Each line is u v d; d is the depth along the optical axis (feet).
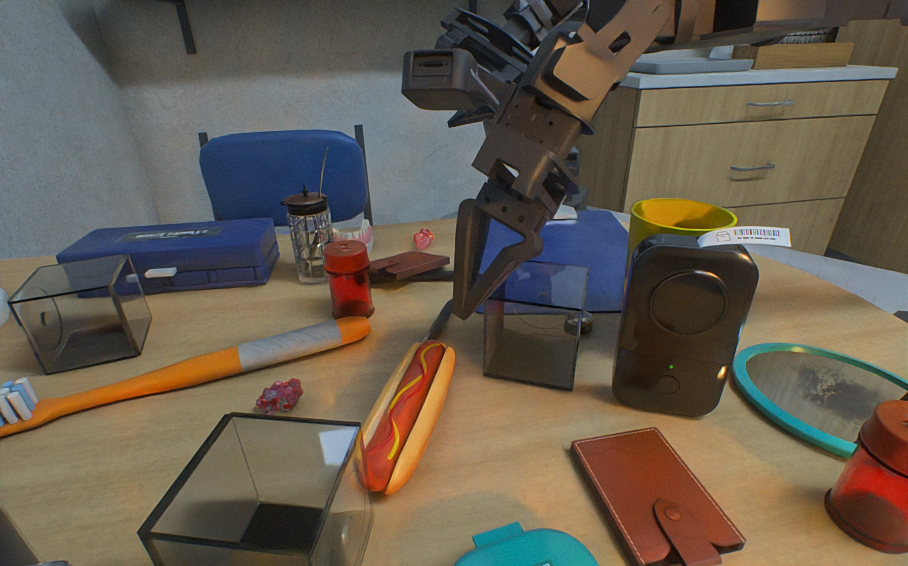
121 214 4.511
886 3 0.960
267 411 1.214
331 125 5.247
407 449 0.986
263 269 1.850
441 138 5.532
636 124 4.432
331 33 4.835
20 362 1.456
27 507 0.987
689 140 4.601
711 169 4.792
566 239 2.190
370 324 1.605
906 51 4.878
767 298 1.684
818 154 4.939
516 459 1.078
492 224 2.387
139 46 4.583
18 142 3.216
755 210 5.122
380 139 5.413
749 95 4.496
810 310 1.604
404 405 1.094
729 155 4.755
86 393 1.251
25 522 0.955
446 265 2.000
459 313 1.076
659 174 4.713
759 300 1.674
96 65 4.328
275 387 1.207
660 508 0.907
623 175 4.740
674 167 4.707
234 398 1.286
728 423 1.154
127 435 1.170
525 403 1.242
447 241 2.232
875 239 5.411
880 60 5.143
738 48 4.898
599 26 0.964
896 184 5.129
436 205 5.900
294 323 1.623
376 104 5.231
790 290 1.731
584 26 0.854
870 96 4.734
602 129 5.045
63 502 0.997
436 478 1.037
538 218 0.973
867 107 4.786
